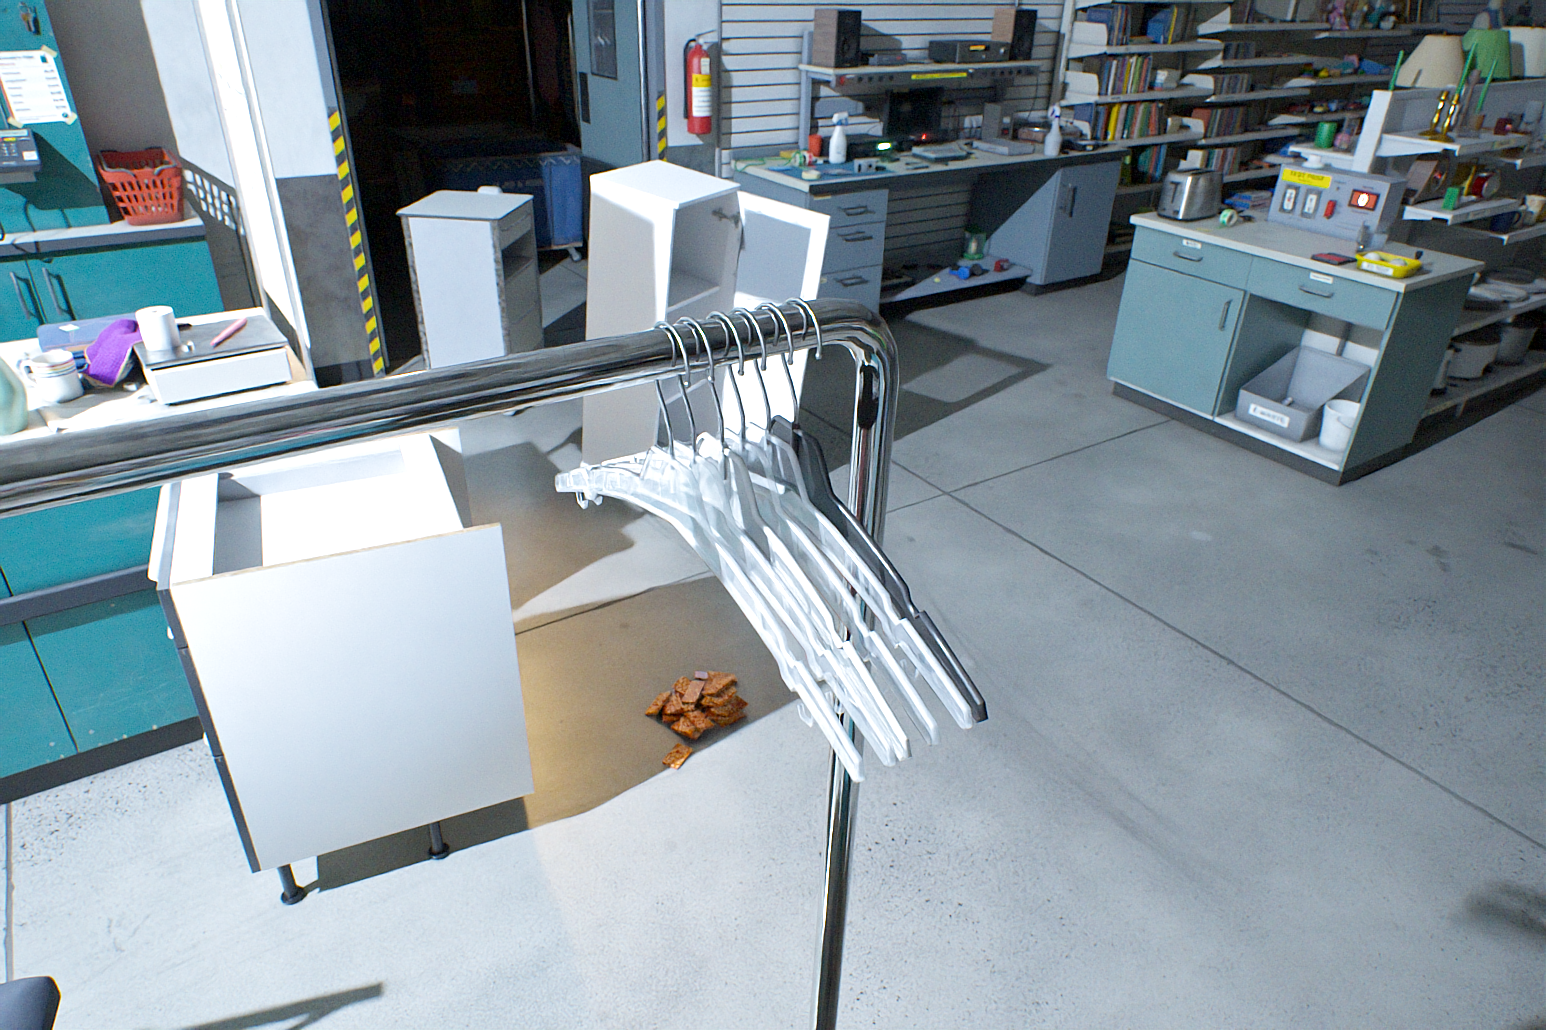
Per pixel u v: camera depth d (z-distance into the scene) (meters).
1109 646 3.045
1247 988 2.035
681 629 3.066
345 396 0.513
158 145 3.920
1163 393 4.516
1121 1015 1.976
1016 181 6.073
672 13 4.839
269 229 2.370
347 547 1.975
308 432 0.502
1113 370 4.715
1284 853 2.349
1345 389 4.147
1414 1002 2.017
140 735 2.495
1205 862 2.319
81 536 2.198
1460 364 4.670
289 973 2.010
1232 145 7.287
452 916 2.138
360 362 4.715
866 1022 1.949
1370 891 2.258
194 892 2.175
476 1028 1.918
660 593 3.236
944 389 4.837
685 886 2.222
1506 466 4.236
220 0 2.112
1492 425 4.619
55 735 2.349
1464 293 3.875
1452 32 8.785
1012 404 4.694
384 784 2.077
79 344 2.423
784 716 2.727
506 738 2.156
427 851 2.290
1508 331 4.822
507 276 4.215
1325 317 4.370
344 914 2.136
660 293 3.285
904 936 2.123
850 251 5.165
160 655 2.407
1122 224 6.954
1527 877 2.304
